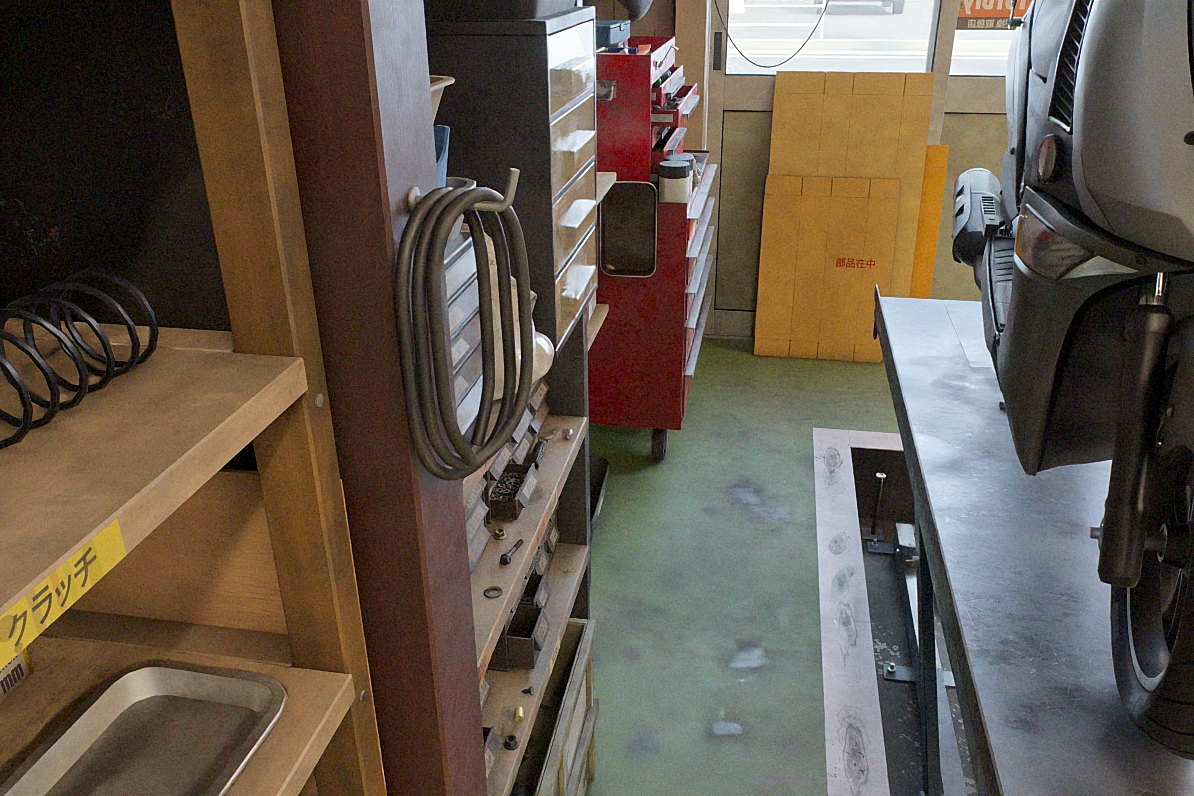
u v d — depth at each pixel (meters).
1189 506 1.090
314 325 0.558
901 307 2.457
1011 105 1.813
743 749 1.717
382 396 0.602
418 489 0.630
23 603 0.343
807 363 3.305
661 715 1.795
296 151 0.543
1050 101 1.177
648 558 2.257
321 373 0.571
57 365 0.532
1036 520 1.543
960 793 1.829
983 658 1.246
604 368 2.537
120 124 0.639
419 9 0.573
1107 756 1.093
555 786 1.371
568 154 1.173
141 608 0.692
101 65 0.624
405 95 0.561
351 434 0.618
